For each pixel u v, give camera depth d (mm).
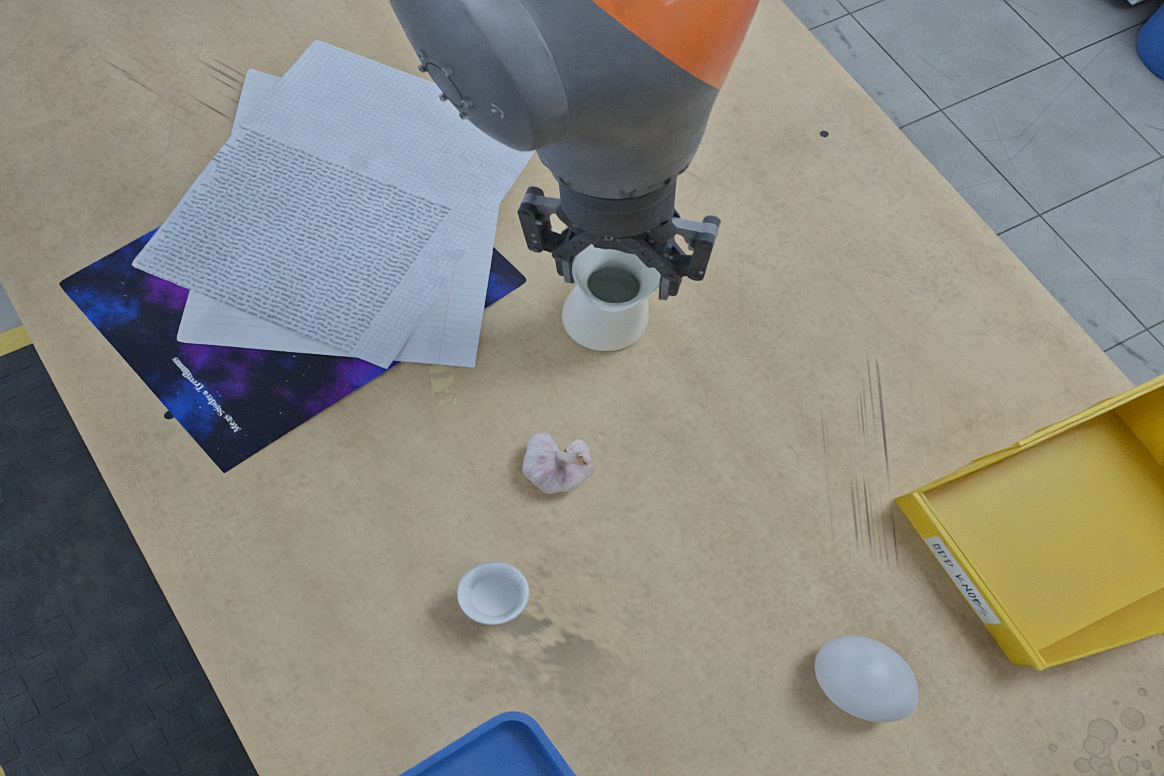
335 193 826
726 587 722
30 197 815
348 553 719
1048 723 697
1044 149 1893
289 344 775
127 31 880
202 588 706
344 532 725
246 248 803
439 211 824
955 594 728
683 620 712
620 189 517
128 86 859
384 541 724
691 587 721
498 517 734
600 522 736
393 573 716
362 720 678
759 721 689
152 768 1427
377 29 893
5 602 1501
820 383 784
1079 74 1963
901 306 813
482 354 781
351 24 893
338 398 761
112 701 1457
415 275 801
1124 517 749
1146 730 698
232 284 791
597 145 471
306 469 741
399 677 689
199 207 814
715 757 679
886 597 725
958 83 1942
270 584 709
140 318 779
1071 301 1775
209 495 731
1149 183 1875
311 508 730
